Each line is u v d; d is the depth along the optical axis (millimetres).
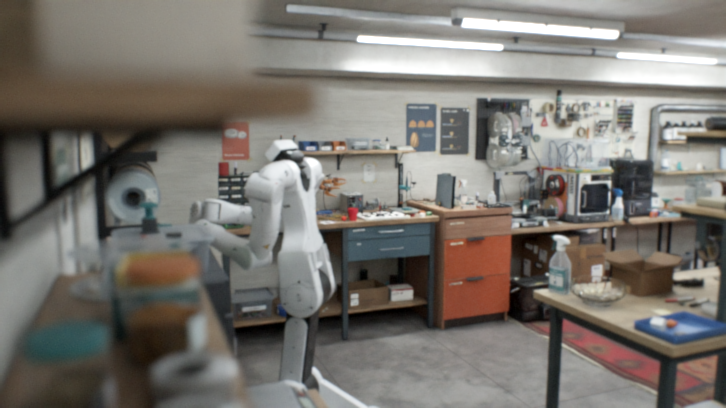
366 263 5017
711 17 3683
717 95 6331
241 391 601
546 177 5412
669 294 2395
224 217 2419
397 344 4250
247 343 4264
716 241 2095
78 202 343
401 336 4412
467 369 3810
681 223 6358
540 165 5134
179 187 3626
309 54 4126
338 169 4811
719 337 1901
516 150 5139
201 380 558
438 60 4501
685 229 6392
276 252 4712
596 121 5688
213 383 561
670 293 2409
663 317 2043
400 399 3390
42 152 968
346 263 4265
